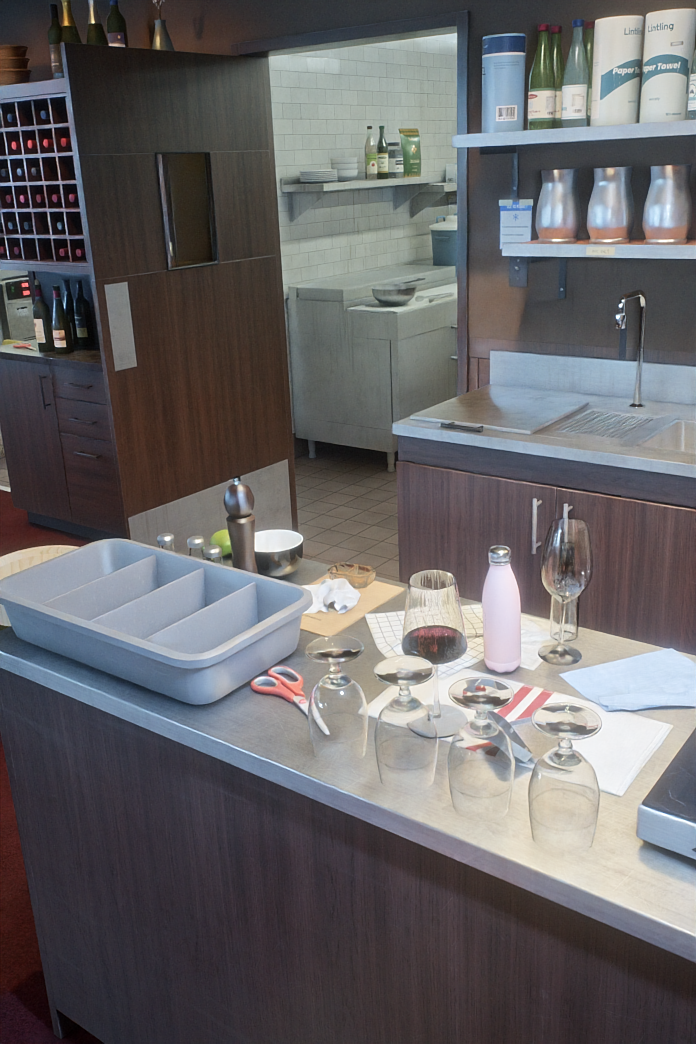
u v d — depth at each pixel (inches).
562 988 45.97
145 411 144.16
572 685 59.26
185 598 68.60
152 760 60.57
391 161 229.89
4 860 101.02
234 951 61.39
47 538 189.64
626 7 114.34
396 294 209.50
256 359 160.45
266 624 60.08
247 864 57.88
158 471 148.22
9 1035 80.66
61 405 176.80
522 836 46.45
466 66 127.26
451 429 116.49
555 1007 46.59
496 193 130.42
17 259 174.13
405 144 232.76
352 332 213.52
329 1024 57.70
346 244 236.08
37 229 168.83
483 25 124.87
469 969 49.31
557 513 111.01
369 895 52.19
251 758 54.07
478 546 118.78
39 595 70.57
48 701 65.80
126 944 69.20
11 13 174.50
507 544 116.23
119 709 60.35
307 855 54.30
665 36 104.01
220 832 58.55
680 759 47.66
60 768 67.47
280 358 164.93
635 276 122.77
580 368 130.09
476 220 133.27
